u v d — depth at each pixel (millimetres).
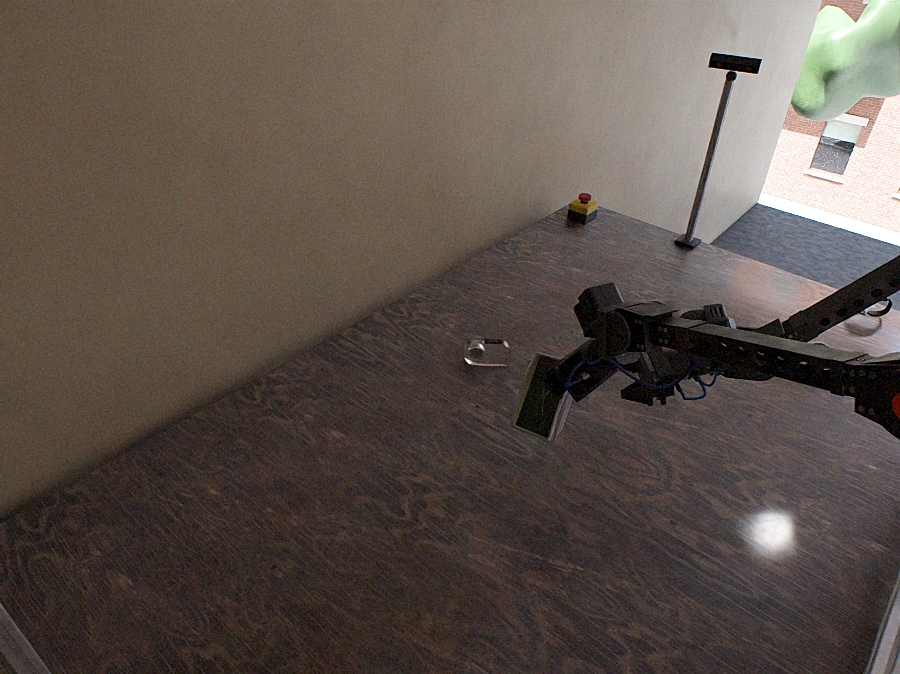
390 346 1488
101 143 989
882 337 1561
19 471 1102
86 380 1131
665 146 2735
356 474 1174
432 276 1813
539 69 1802
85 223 1020
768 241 3959
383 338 1513
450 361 1448
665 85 2486
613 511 1119
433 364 1438
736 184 3820
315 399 1336
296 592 980
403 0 1330
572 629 942
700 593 993
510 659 904
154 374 1236
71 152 961
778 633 941
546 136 1973
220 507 1107
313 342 1546
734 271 1806
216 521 1083
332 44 1241
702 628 946
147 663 886
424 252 1739
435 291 1684
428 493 1143
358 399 1339
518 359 1460
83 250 1035
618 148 2393
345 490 1144
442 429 1273
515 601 977
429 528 1082
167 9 982
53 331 1050
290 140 1258
